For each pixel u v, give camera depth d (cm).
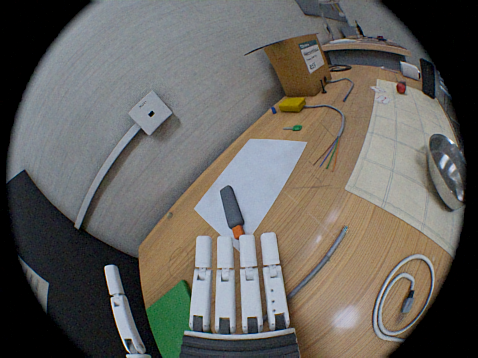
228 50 30.0
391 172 11.5
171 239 28.8
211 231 24.2
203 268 10.2
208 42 26.1
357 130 19.0
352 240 11.4
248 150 33.8
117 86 19.8
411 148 9.5
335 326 6.3
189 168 39.5
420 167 7.5
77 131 17.2
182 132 34.4
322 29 41.8
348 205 14.0
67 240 15.4
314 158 21.6
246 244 11.1
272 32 32.4
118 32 11.1
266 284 8.8
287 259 14.7
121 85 20.4
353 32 39.2
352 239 11.5
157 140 31.5
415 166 8.3
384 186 11.6
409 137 10.2
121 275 26.2
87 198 22.7
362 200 13.1
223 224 23.7
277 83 43.8
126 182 30.2
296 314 9.7
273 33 32.8
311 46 25.5
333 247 12.0
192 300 7.8
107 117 21.6
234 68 33.8
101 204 27.1
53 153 13.1
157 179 35.2
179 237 27.7
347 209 13.9
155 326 13.5
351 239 11.6
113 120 22.9
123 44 14.5
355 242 11.1
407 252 5.5
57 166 15.0
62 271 8.2
